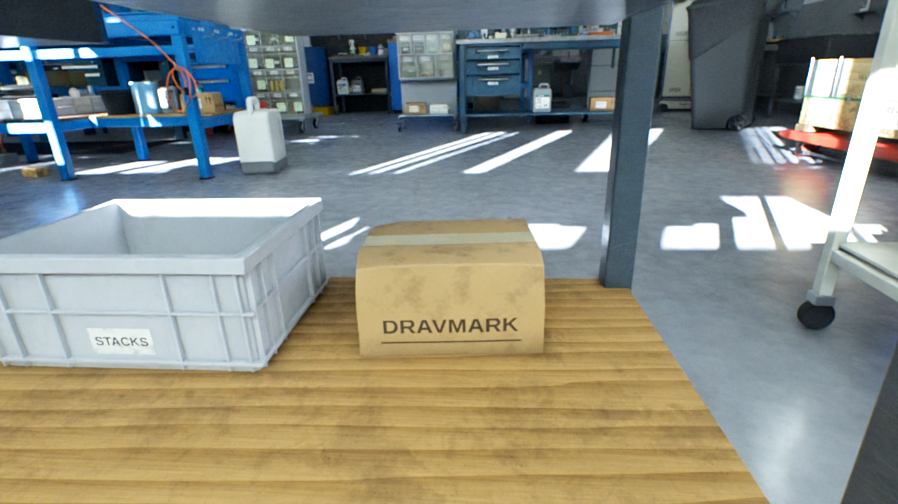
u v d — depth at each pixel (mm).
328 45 8117
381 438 522
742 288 1341
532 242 694
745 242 1688
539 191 2489
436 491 454
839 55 4585
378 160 3541
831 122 2929
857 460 274
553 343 694
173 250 902
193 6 442
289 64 5249
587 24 732
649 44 720
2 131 3050
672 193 2372
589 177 2778
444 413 558
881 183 2445
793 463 749
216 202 861
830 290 1082
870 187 2374
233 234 881
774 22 6189
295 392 603
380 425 542
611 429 525
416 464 486
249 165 3100
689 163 3094
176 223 882
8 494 465
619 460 483
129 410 579
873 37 4510
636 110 754
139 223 888
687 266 1500
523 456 492
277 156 3178
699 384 942
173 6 438
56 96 3588
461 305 645
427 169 3152
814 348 1049
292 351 694
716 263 1516
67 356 657
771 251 1600
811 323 1117
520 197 2381
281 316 701
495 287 636
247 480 473
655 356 656
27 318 647
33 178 3244
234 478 475
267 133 3039
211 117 3086
